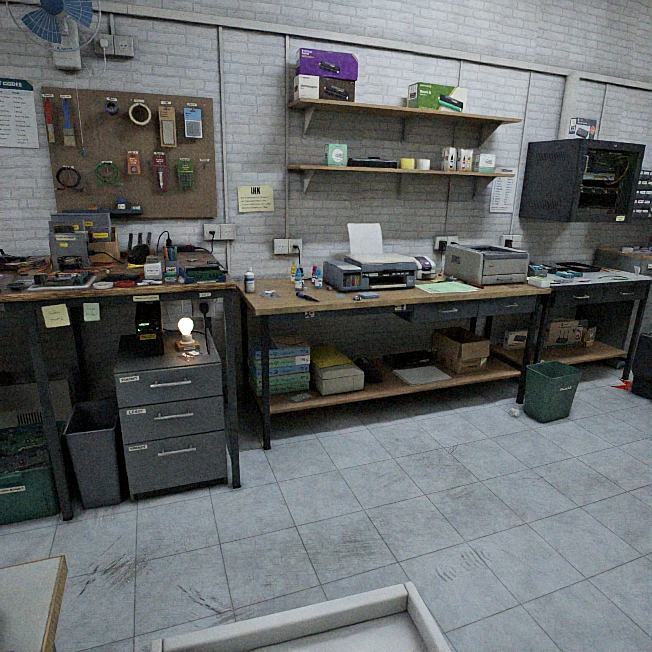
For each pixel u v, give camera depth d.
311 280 2.697
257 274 2.695
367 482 2.104
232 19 2.246
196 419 1.898
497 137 2.991
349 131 2.638
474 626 1.413
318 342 2.967
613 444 2.456
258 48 2.345
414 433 2.530
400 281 2.640
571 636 1.382
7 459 1.915
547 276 3.018
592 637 1.378
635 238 3.722
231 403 1.911
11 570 0.636
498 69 2.852
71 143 2.123
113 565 1.604
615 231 3.617
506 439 2.489
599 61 3.100
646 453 2.375
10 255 2.089
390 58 2.597
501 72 2.865
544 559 1.679
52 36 1.824
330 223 2.761
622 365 3.570
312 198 2.678
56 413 2.214
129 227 2.380
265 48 2.356
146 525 1.800
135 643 1.330
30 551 1.648
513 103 2.960
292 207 2.652
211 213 2.483
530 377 2.692
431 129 2.812
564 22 2.918
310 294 2.362
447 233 3.070
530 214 3.124
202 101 2.308
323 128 2.582
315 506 1.938
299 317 2.191
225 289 1.764
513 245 3.258
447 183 2.960
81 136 2.168
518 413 2.717
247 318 2.752
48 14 1.779
